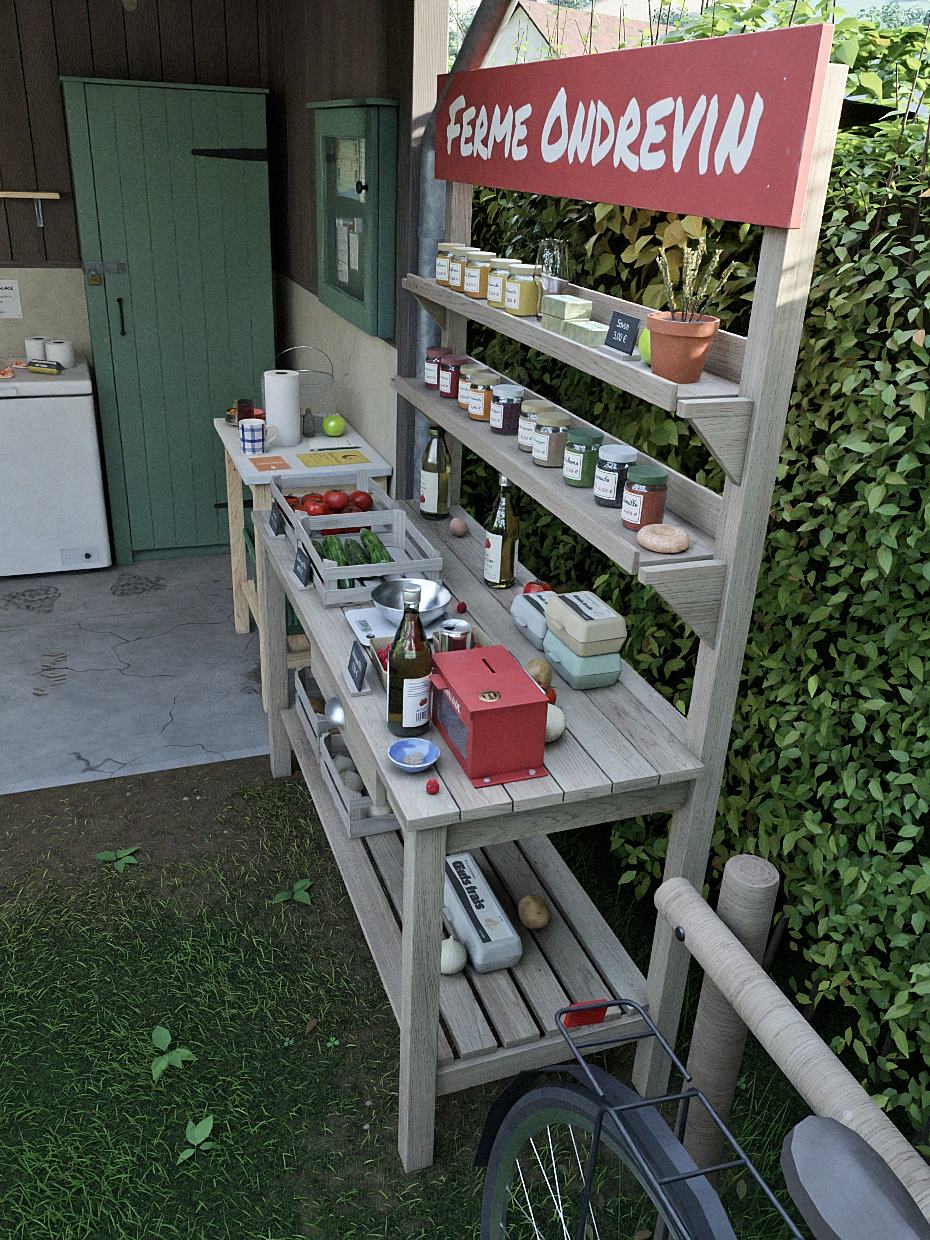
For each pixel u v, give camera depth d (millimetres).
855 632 1924
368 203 2880
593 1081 1249
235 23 4260
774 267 1423
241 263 4181
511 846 2470
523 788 1647
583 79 1830
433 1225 1844
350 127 2971
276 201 4504
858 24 2095
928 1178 1073
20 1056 2138
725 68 1442
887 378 1666
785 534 1937
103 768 3092
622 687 1973
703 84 1495
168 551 4609
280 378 3263
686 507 1783
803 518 1949
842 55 2019
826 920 2062
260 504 3120
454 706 1693
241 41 4295
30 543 4250
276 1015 2268
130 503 4427
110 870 2687
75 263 4421
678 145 1571
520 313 2131
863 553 1802
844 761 1898
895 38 2143
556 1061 1984
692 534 1725
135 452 4346
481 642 2051
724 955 1368
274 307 4788
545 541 2998
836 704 1967
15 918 2509
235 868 2716
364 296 3027
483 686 1672
